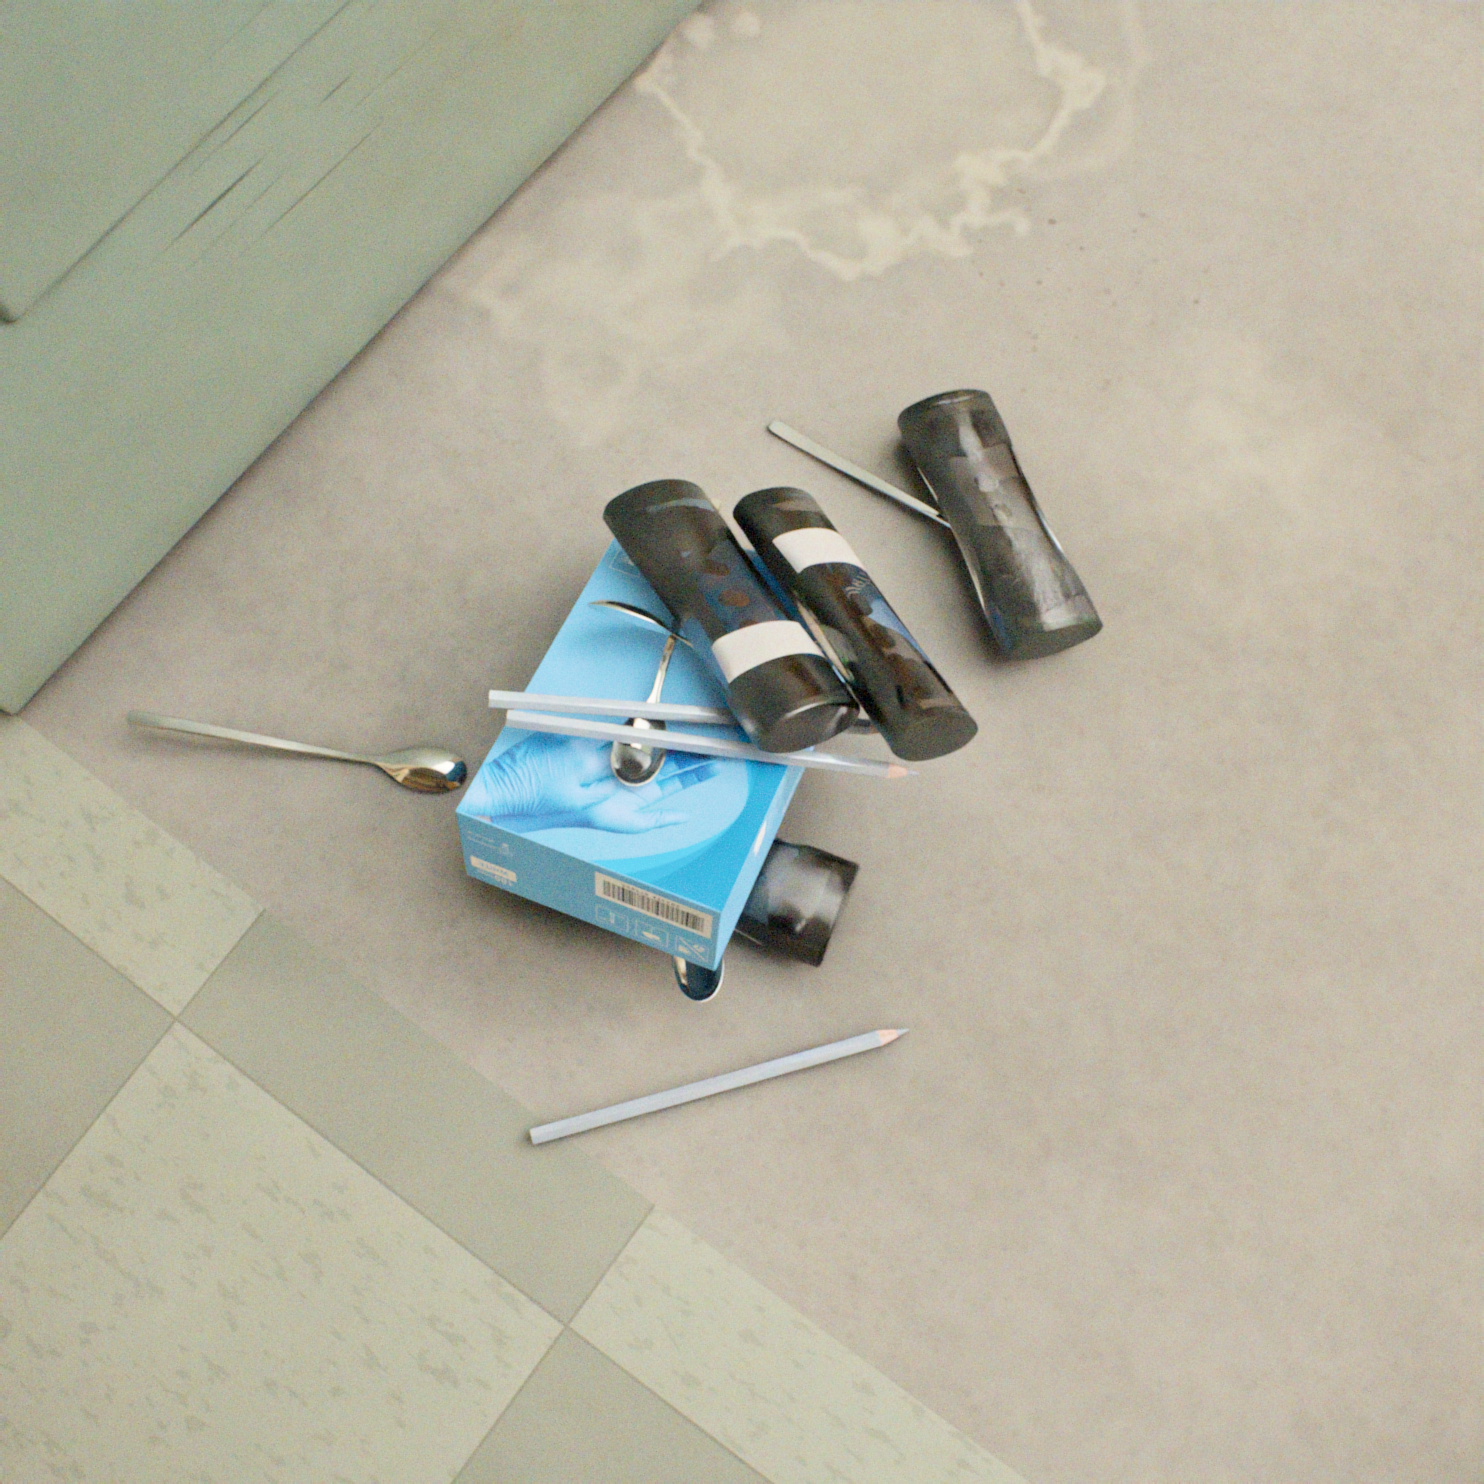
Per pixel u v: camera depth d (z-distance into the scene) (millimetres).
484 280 833
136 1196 697
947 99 864
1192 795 746
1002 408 807
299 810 749
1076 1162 697
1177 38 875
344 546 789
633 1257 688
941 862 738
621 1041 715
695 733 672
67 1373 675
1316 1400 667
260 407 765
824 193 846
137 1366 676
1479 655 765
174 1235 692
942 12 882
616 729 652
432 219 787
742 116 862
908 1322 679
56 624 735
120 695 767
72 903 737
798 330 822
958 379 812
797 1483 660
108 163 584
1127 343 817
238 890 738
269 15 605
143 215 621
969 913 731
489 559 786
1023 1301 680
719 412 808
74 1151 703
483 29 726
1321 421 803
